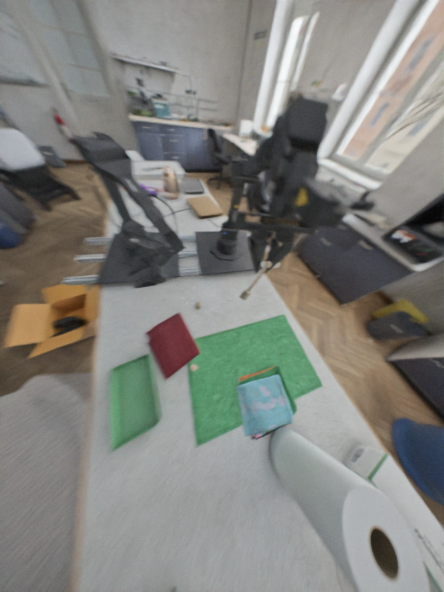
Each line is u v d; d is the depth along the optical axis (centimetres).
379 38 136.8
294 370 52.7
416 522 31.0
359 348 150.1
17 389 100.6
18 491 49.6
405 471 101.1
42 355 113.5
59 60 236.4
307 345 59.2
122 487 33.7
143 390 44.2
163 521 31.9
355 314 175.0
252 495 35.4
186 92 278.7
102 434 38.1
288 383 50.0
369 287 145.1
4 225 162.3
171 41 248.1
